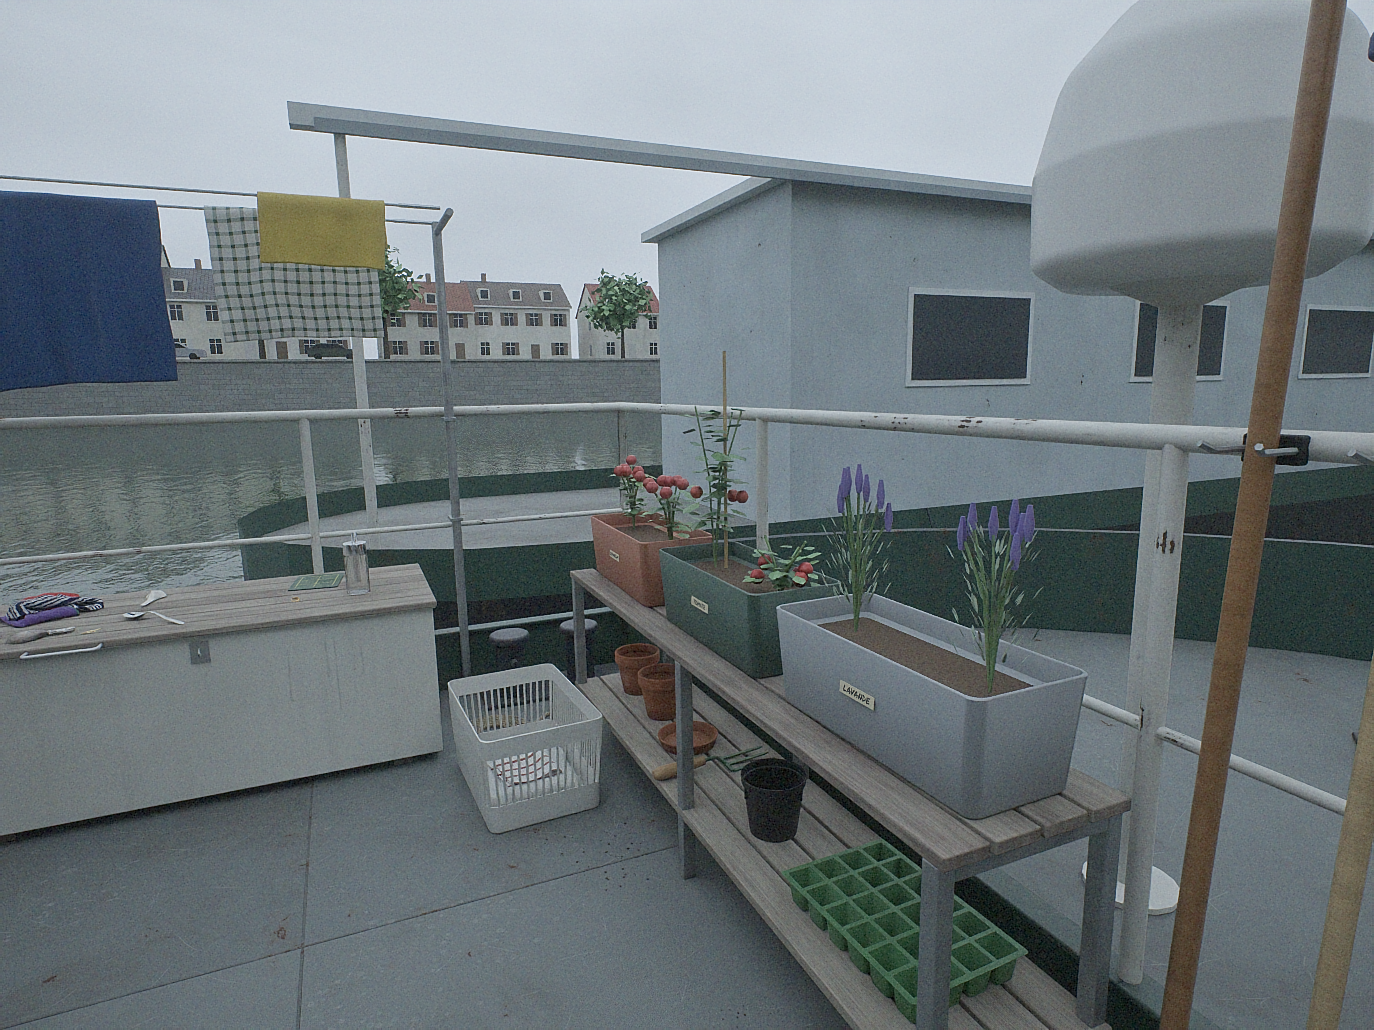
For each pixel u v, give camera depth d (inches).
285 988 54.37
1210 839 34.90
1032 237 57.88
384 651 82.90
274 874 67.23
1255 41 45.03
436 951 57.70
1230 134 45.20
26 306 79.61
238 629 76.36
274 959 57.17
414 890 64.77
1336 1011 30.63
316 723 81.21
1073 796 40.12
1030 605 129.60
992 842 36.62
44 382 81.39
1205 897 35.31
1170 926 59.15
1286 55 44.68
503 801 75.92
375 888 65.11
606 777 82.93
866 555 48.72
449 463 101.55
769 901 52.96
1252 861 66.89
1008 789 38.37
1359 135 45.22
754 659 56.35
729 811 64.20
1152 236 48.06
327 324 91.65
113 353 83.17
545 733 72.76
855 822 62.29
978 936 46.48
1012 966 45.36
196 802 79.26
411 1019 51.52
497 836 72.36
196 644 75.57
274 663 78.74
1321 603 114.94
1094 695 102.40
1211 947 56.91
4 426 83.86
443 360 99.27
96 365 83.20
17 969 56.60
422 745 86.02
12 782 71.33
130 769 74.99
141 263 83.35
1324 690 102.77
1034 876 65.36
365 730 83.31
